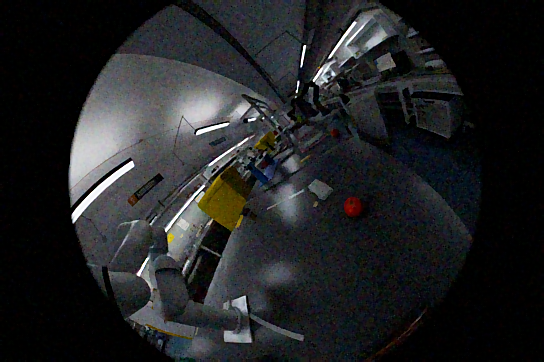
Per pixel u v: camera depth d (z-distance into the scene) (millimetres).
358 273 143
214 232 2393
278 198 687
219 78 1495
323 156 646
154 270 114
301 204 489
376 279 103
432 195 83
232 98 2723
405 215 135
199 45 284
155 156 1549
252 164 1054
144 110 621
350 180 364
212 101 2075
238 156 4811
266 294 237
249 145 6229
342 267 183
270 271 314
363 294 97
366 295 91
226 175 1509
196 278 1347
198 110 1915
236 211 1576
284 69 2943
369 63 905
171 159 2108
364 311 64
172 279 130
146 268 642
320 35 1033
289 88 6196
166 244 256
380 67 688
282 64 2476
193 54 331
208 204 1483
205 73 1094
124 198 777
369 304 70
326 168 538
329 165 536
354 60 1175
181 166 2319
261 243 474
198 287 1159
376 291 82
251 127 7577
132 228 115
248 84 1514
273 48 1431
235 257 515
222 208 1533
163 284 96
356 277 139
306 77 4483
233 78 1070
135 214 913
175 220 1713
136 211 954
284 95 6611
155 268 117
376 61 652
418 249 66
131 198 927
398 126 954
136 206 987
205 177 2952
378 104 719
